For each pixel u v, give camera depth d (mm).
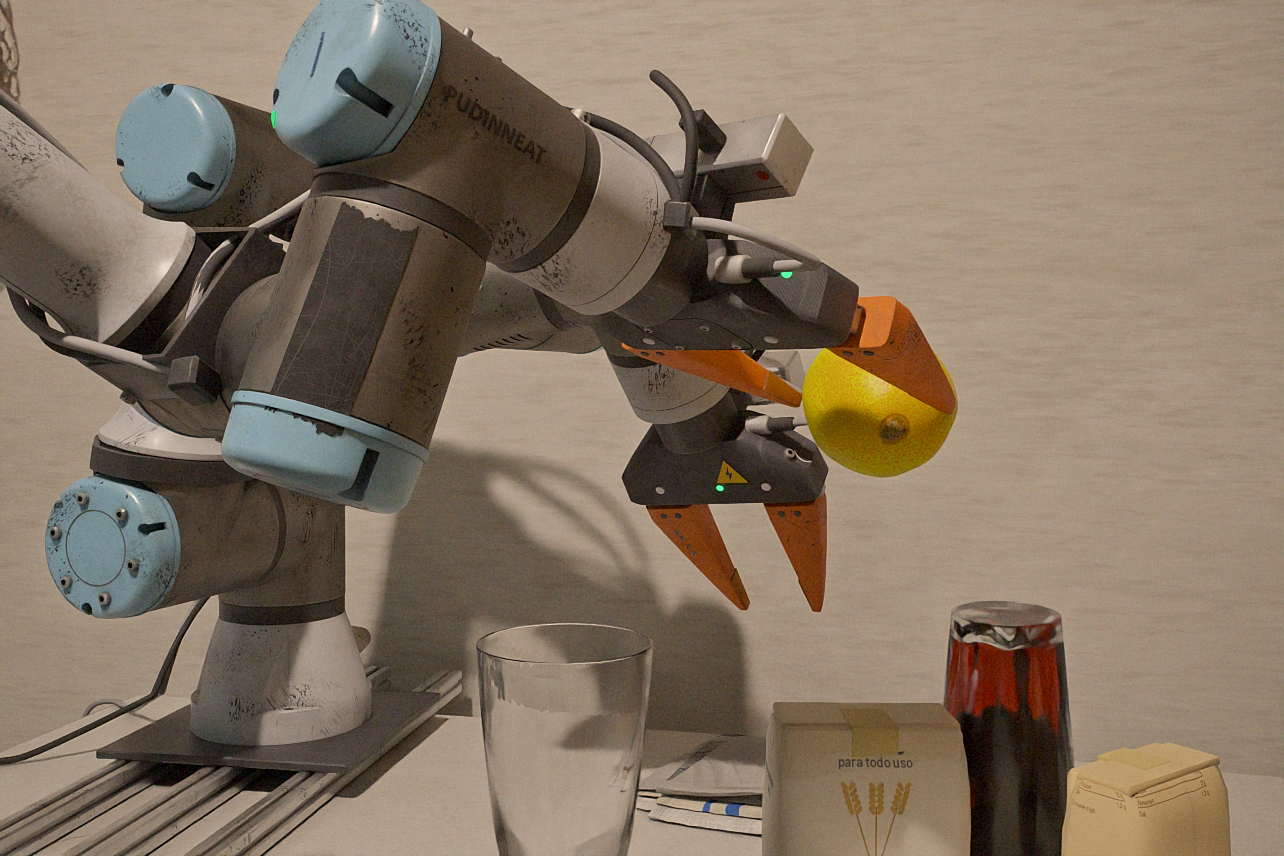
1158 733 959
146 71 1120
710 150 488
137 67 1122
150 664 1148
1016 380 969
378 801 787
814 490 683
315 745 820
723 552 772
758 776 802
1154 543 953
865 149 986
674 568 1036
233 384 391
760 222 1007
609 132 460
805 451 684
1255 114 924
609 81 1029
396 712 900
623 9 1024
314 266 366
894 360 485
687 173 439
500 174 392
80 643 1163
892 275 986
